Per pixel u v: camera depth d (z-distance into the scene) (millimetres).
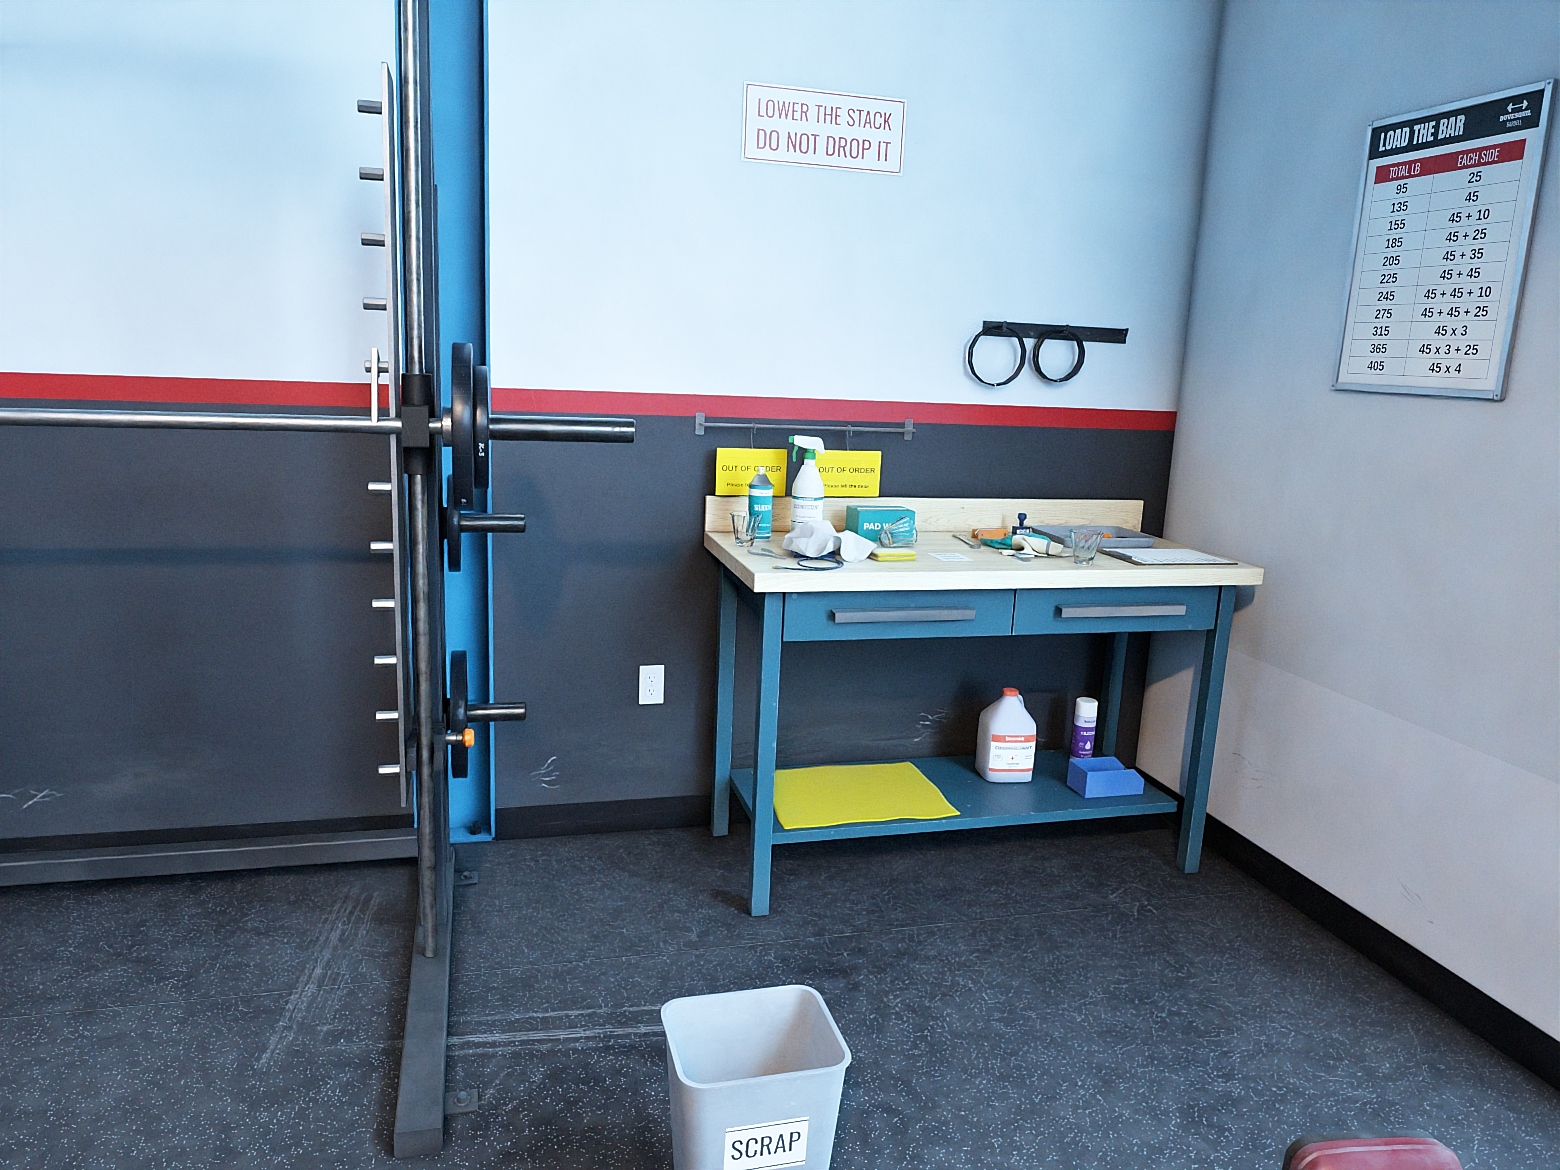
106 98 2487
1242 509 3117
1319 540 2830
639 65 2778
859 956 2593
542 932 2633
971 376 3198
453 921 2663
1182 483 3384
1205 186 3255
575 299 2857
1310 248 2845
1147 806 3096
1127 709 3590
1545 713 2224
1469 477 2392
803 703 3274
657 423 2982
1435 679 2485
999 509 3285
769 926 2711
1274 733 3000
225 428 2031
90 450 2629
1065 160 3135
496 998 2358
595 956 2540
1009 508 3293
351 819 2982
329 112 2614
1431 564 2493
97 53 2464
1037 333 3221
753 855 2723
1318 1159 1081
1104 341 3284
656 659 3123
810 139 2928
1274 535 2992
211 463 2707
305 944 2530
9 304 2521
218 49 2526
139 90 2501
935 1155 1950
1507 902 2311
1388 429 2607
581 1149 1925
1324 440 2808
